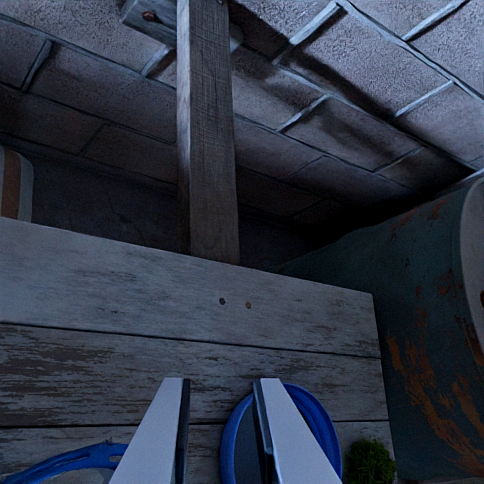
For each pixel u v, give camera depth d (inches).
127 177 62.00
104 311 22.07
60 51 41.90
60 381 20.04
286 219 75.22
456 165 62.57
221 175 31.30
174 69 44.49
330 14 38.99
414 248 35.03
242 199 68.96
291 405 5.10
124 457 4.18
